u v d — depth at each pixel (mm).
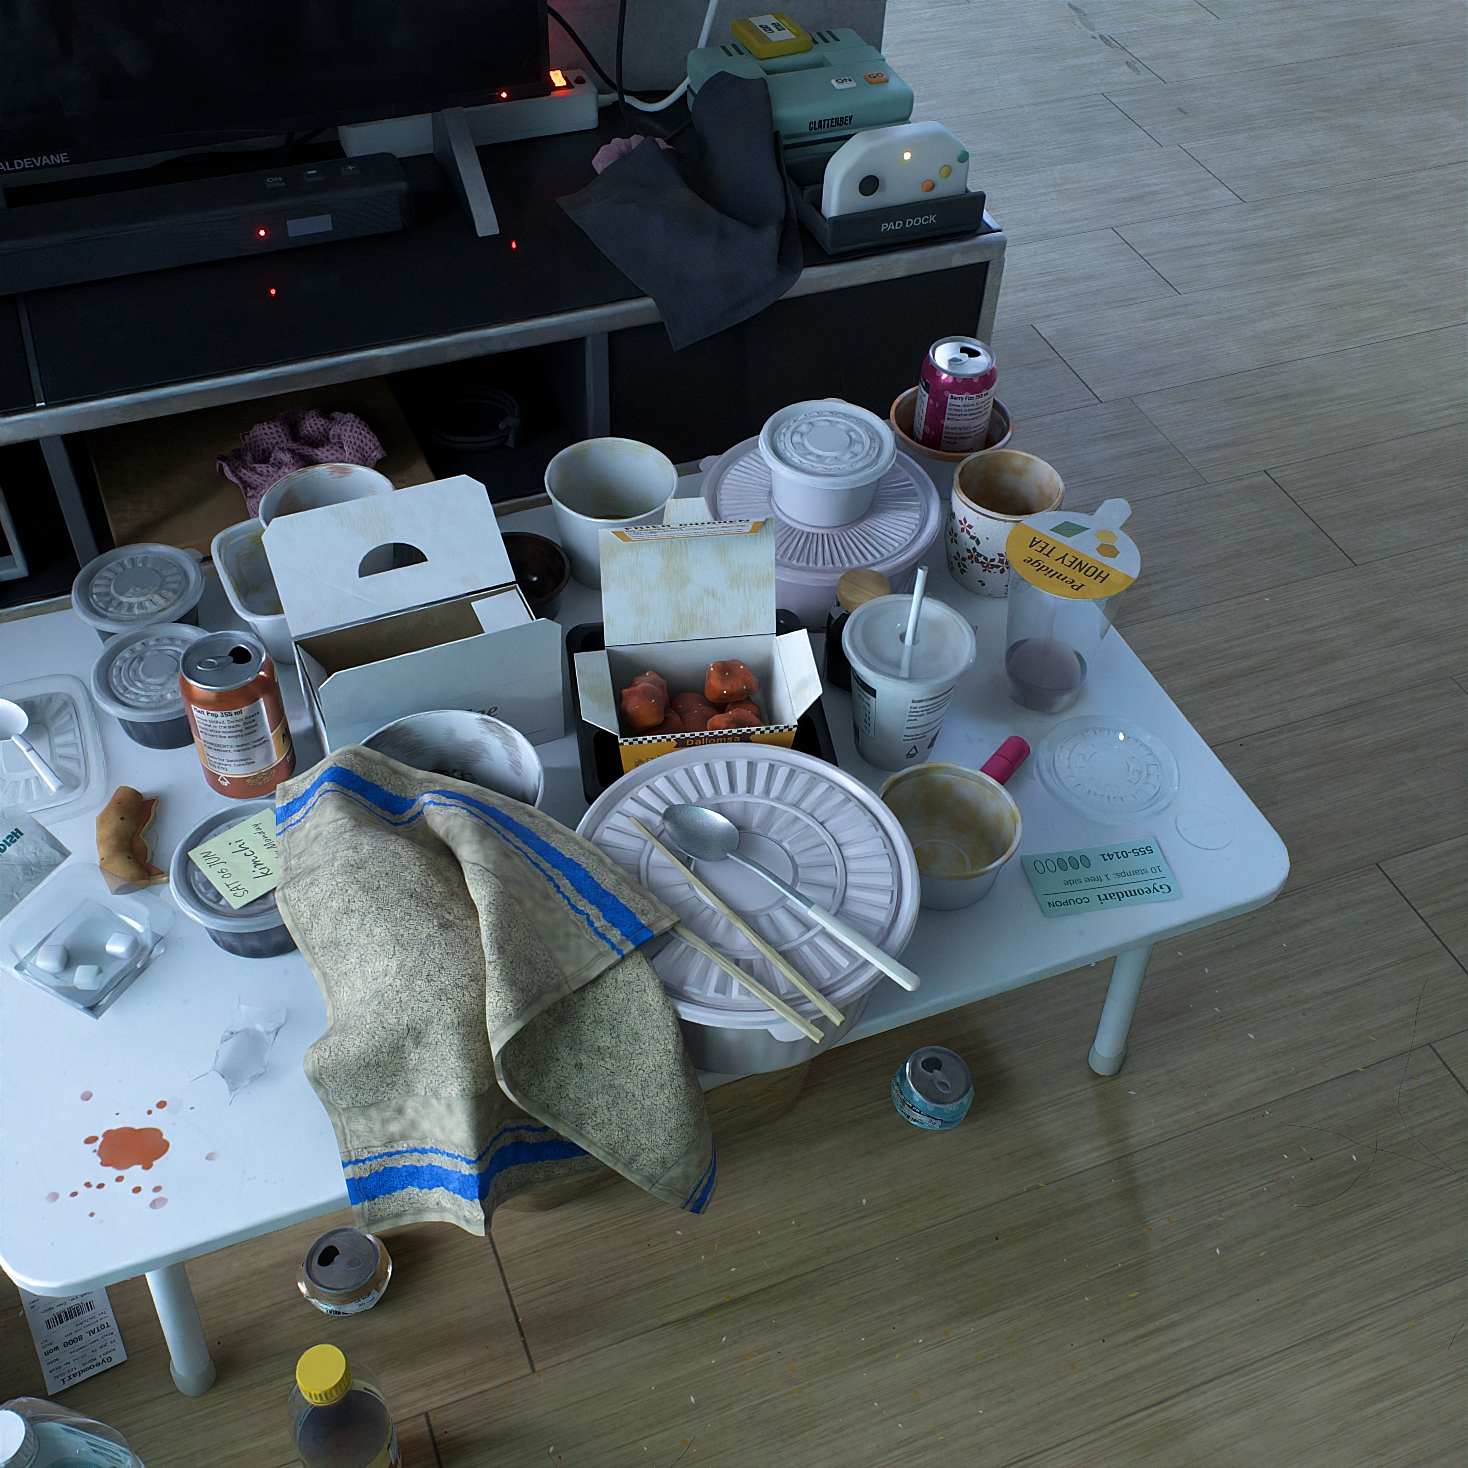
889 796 1182
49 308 1460
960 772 1191
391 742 1162
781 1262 1322
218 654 1148
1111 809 1239
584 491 1406
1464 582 1926
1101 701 1317
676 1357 1266
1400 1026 1499
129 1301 1280
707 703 1205
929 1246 1336
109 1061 1060
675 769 1129
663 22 1749
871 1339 1282
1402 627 1868
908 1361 1271
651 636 1195
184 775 1227
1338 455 2085
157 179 1619
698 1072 1071
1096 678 1335
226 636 1161
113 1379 1239
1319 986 1526
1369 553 1955
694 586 1184
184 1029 1078
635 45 1755
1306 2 3024
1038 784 1254
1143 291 2330
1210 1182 1385
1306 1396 1264
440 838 1077
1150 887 1188
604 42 1740
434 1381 1247
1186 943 1554
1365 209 2513
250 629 1336
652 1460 1213
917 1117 1391
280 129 1537
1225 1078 1455
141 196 1489
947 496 1478
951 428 1437
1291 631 1856
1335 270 2389
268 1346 1260
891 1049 1462
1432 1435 1248
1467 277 2389
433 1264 1310
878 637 1244
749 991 1008
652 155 1614
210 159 1650
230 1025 1082
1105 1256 1336
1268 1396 1263
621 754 1146
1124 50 2858
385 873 1009
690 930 1035
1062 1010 1497
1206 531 1972
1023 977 1137
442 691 1176
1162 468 2052
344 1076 967
